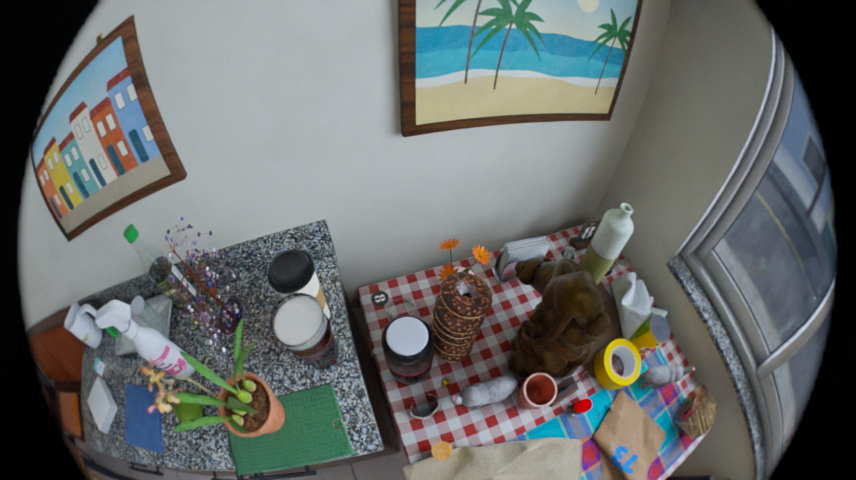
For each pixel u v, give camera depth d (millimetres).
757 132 345
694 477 377
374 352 669
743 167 424
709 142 490
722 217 555
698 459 545
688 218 625
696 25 365
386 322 719
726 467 397
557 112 600
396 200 686
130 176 355
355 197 640
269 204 570
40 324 327
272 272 442
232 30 300
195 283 614
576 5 398
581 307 396
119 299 527
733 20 236
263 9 297
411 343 498
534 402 590
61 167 224
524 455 518
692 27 381
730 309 549
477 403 530
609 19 428
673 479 447
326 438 435
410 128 535
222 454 384
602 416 559
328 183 588
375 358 673
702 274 630
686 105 521
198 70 318
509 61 477
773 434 247
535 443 516
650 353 647
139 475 747
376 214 698
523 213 881
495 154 674
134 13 171
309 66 400
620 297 734
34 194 176
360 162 578
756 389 392
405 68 440
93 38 130
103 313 273
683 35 423
